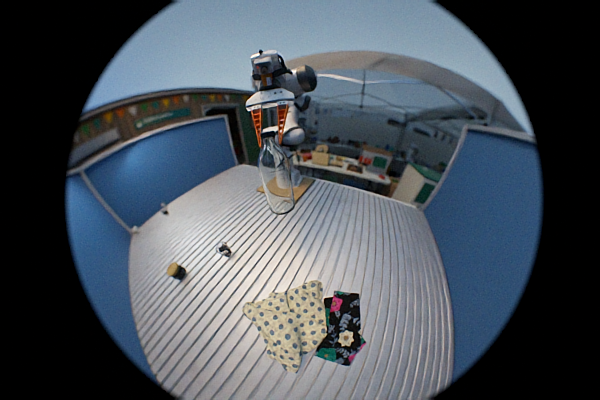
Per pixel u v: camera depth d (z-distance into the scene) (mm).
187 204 591
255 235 441
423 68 297
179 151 570
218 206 585
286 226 501
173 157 539
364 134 3118
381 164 1459
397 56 345
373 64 496
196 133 647
